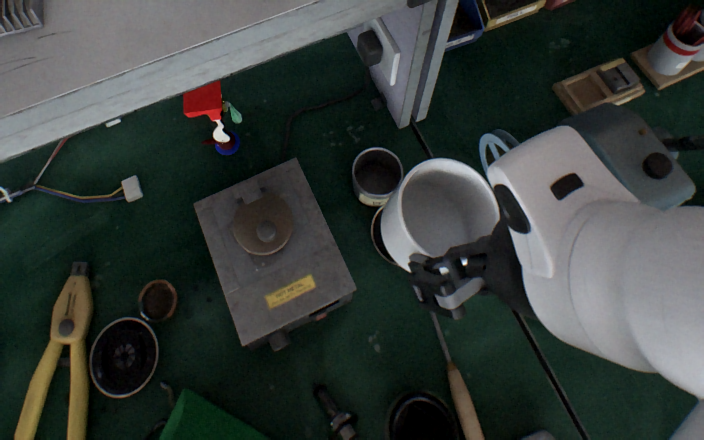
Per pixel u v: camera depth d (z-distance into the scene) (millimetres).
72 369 760
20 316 816
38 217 889
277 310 722
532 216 374
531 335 768
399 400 724
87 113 580
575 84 935
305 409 738
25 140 575
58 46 572
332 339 778
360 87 971
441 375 749
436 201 638
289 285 736
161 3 592
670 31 887
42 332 804
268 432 728
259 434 696
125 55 562
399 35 778
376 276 815
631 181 632
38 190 911
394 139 920
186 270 835
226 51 586
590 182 387
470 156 898
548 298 368
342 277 737
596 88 929
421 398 722
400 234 554
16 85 552
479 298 793
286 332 740
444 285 448
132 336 779
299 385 752
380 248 817
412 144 913
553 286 363
